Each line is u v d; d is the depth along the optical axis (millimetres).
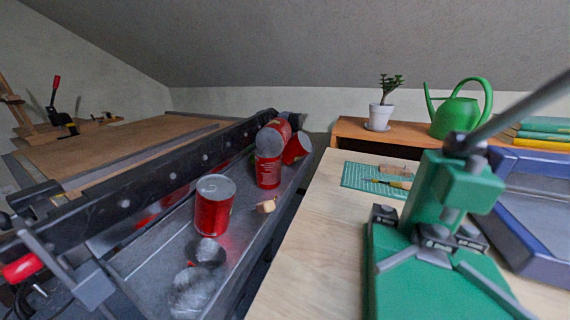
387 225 284
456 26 610
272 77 1304
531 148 459
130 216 281
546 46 587
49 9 1083
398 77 541
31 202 307
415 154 781
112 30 1163
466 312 160
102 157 509
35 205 320
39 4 1054
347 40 804
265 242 368
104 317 861
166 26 1003
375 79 1025
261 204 367
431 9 579
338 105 1260
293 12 731
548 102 108
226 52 1128
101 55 1489
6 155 563
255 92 1546
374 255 221
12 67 1089
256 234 325
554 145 440
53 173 427
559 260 196
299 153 607
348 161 554
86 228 229
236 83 1549
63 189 345
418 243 219
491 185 155
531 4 489
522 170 272
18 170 457
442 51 724
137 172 323
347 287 232
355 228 321
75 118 1301
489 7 526
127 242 327
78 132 986
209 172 475
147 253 341
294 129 722
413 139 552
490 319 154
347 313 206
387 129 613
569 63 620
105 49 1468
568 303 197
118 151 548
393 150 820
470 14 560
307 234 315
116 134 725
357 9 649
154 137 666
